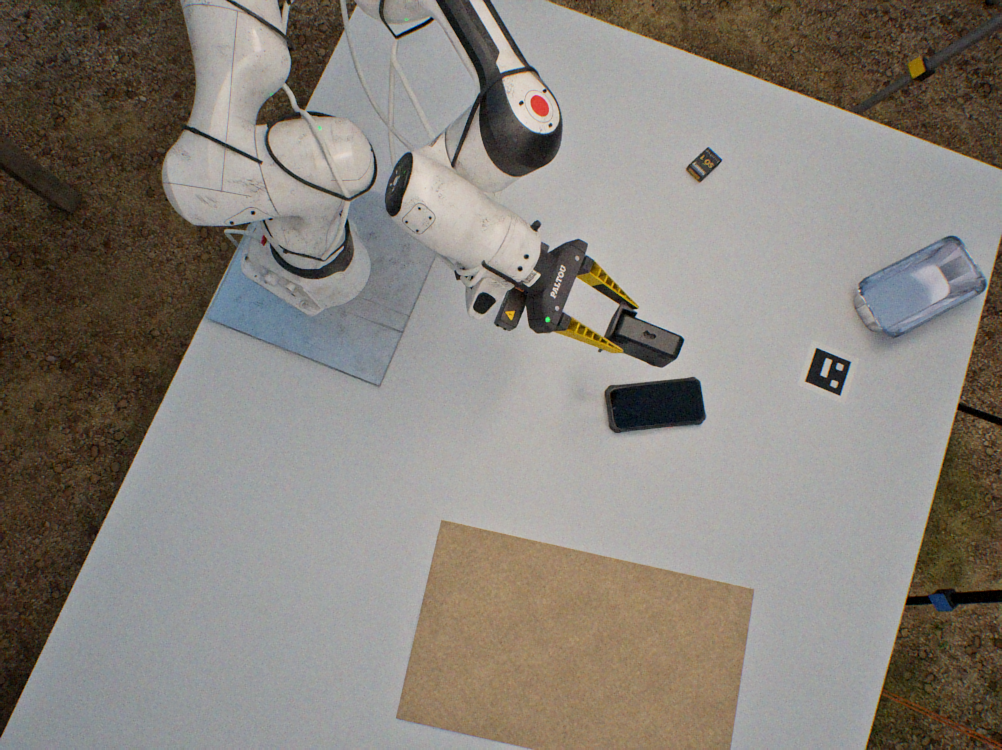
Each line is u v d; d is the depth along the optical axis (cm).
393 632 104.9
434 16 67.7
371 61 122.0
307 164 75.8
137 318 189.4
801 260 117.7
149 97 201.4
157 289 191.1
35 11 205.4
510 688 103.7
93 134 198.8
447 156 73.3
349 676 103.6
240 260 113.2
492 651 104.6
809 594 107.7
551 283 78.8
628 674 104.5
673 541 108.6
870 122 122.8
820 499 110.4
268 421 110.1
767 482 110.7
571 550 107.6
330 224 88.3
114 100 200.9
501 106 65.3
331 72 121.4
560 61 123.1
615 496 109.6
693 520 109.3
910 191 120.6
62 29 204.5
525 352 113.3
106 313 189.4
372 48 122.5
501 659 104.4
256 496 107.9
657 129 121.3
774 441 111.9
